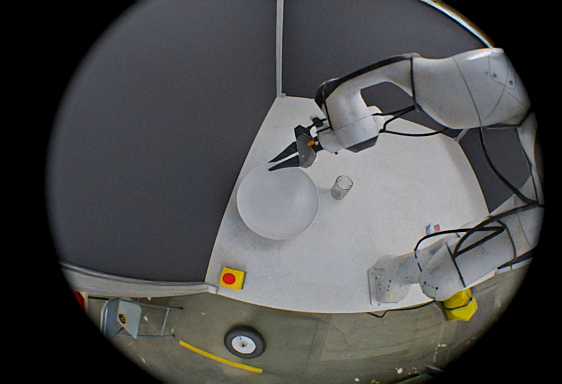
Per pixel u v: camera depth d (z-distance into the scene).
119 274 0.140
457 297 0.762
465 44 0.361
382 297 0.412
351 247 0.565
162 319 0.791
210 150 0.449
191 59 0.244
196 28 0.200
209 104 0.381
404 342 0.755
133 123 0.170
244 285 0.473
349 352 0.779
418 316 0.903
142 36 0.100
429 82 0.136
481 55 0.055
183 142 0.320
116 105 0.124
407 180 0.752
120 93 0.123
